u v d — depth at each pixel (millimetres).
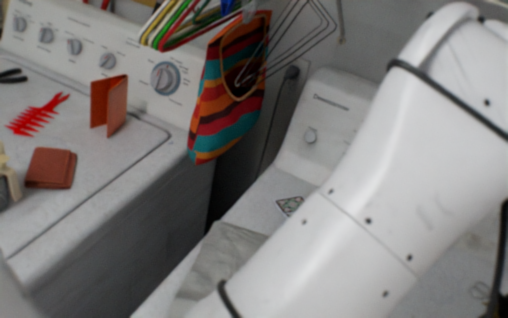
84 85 1290
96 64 1276
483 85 275
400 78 285
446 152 267
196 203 1309
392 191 270
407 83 281
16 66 1316
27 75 1286
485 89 274
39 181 941
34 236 858
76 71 1301
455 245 982
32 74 1295
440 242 272
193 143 1032
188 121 1196
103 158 1060
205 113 989
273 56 1356
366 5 1184
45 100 1203
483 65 277
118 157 1072
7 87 1223
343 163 297
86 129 1134
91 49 1277
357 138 299
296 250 274
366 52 1234
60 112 1172
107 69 1265
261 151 1508
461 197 263
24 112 1148
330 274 262
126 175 1028
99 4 1554
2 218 873
